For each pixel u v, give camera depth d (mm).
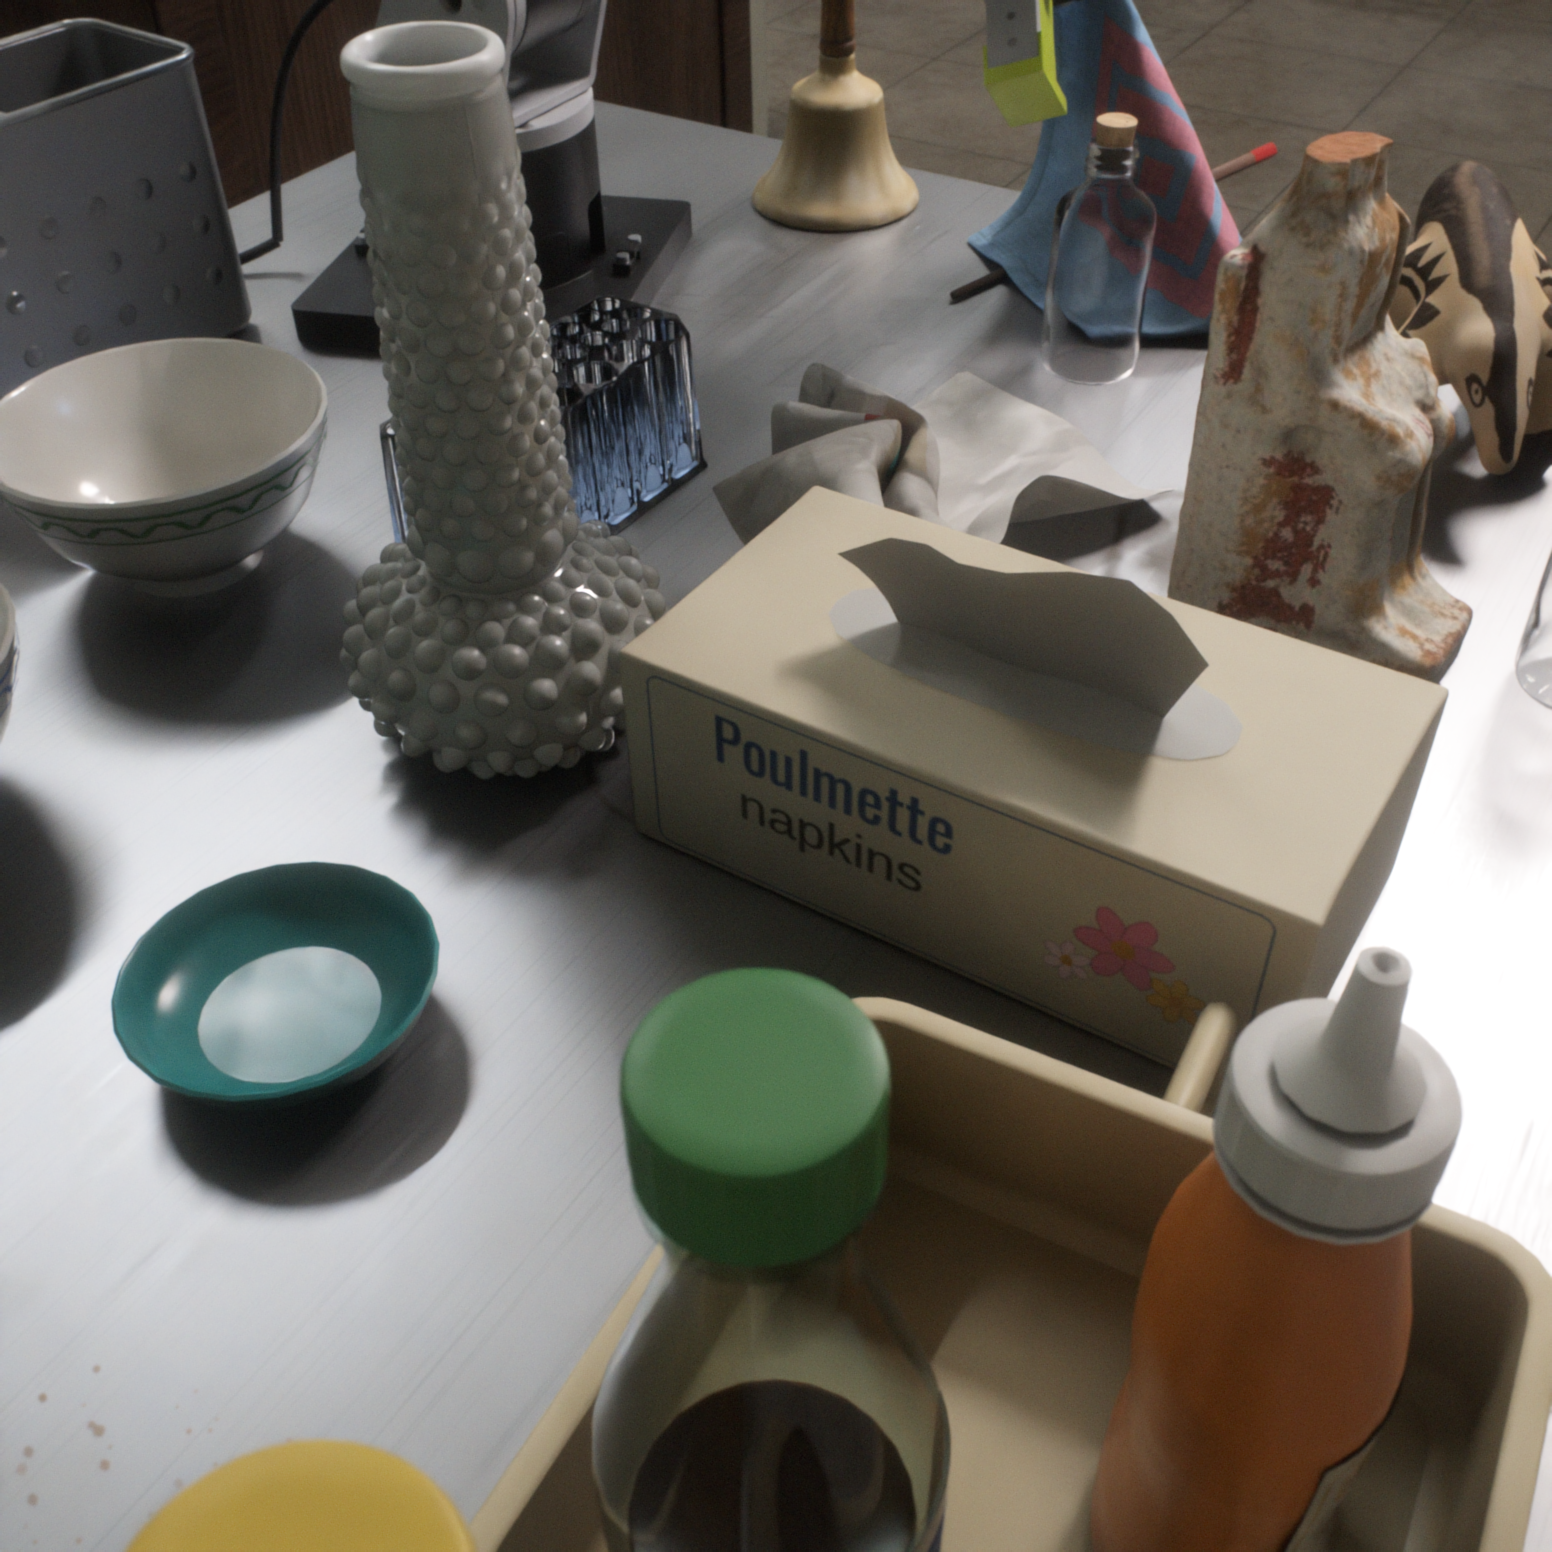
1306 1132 224
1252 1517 258
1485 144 2865
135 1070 416
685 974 438
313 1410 347
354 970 433
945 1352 351
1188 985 390
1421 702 416
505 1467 337
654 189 837
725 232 796
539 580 473
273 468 531
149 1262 374
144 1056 398
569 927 451
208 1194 388
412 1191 388
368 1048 411
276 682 535
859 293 744
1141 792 392
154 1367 355
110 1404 349
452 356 421
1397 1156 221
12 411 563
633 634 484
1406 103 3019
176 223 672
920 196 826
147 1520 330
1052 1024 423
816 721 413
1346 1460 251
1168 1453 263
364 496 620
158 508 514
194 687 533
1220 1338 246
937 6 3484
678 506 612
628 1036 422
